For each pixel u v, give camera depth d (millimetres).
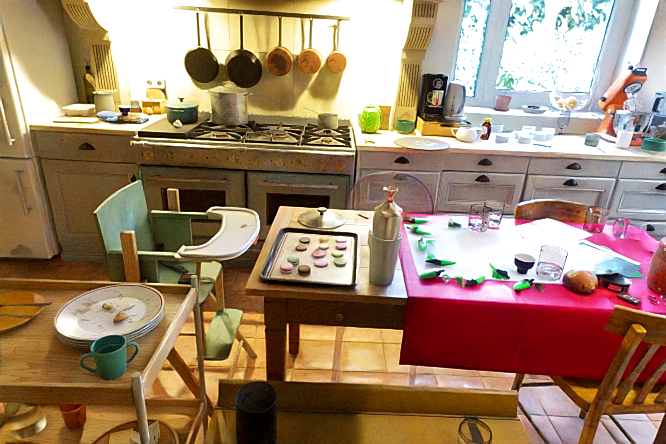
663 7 2988
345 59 2993
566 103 3263
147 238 1825
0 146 2607
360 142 2649
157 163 2638
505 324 1381
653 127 3071
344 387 1302
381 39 3042
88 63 3091
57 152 2678
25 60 2591
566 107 3274
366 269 1509
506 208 2833
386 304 1423
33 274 2793
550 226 1959
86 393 944
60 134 2636
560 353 1414
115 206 1593
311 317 1448
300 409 1306
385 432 1247
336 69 3027
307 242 1655
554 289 1451
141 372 1022
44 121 2687
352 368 2149
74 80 3075
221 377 2050
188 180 2585
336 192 2686
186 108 2827
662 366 1320
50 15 2800
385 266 1380
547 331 1383
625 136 2795
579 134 3267
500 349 1419
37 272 2817
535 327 1379
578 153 2689
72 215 2847
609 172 2757
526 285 1434
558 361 1427
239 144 2595
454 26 3016
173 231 1859
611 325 1283
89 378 998
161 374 2049
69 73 3015
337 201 2708
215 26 2986
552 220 2027
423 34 2698
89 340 1049
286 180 2654
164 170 2624
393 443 1215
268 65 2990
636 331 1213
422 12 2589
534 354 1420
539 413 1957
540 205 2080
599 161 2729
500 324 1381
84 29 2819
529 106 3279
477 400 1315
